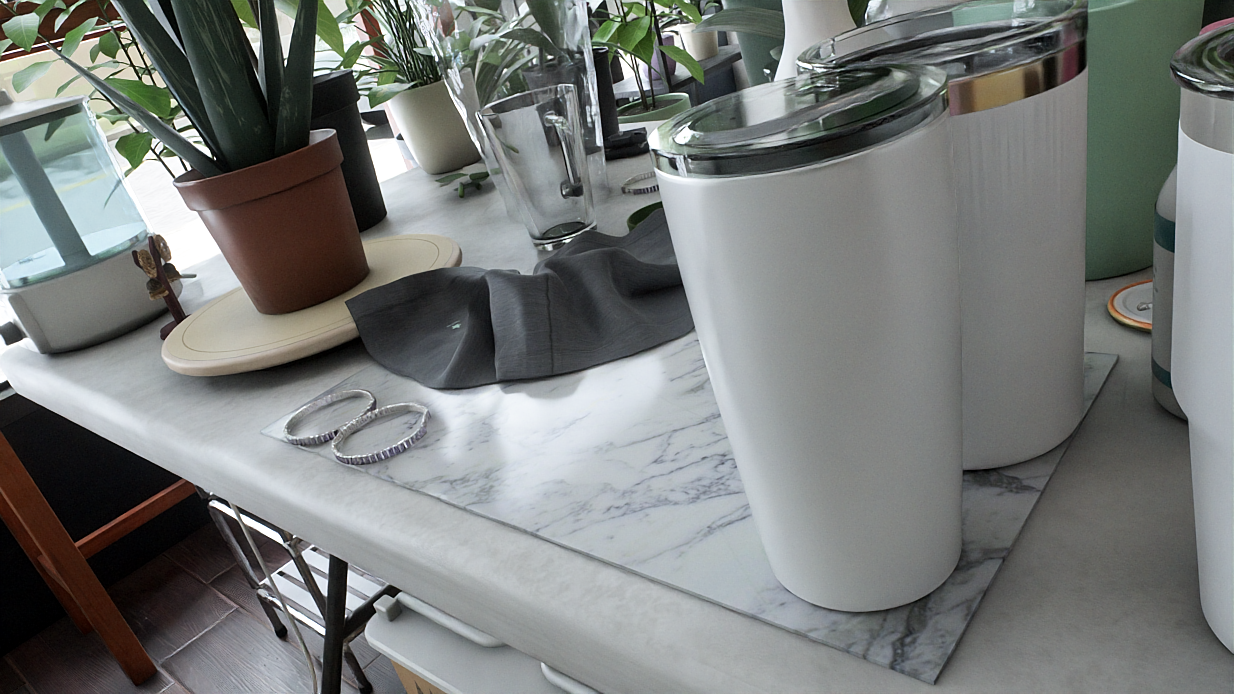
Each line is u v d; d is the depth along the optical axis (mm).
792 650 299
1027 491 338
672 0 1685
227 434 585
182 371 664
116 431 701
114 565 1884
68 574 1452
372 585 1458
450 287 691
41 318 837
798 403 261
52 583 1686
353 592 1649
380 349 639
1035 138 292
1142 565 295
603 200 875
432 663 835
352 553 472
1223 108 188
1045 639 278
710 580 338
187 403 656
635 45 1731
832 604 305
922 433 268
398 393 570
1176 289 227
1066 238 315
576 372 532
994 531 323
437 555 406
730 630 315
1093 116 432
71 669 1653
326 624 1136
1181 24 416
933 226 242
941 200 243
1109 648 269
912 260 241
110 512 1865
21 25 1060
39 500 1408
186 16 584
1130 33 411
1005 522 326
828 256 235
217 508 1422
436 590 418
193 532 2003
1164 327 345
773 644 304
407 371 593
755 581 331
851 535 283
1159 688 253
